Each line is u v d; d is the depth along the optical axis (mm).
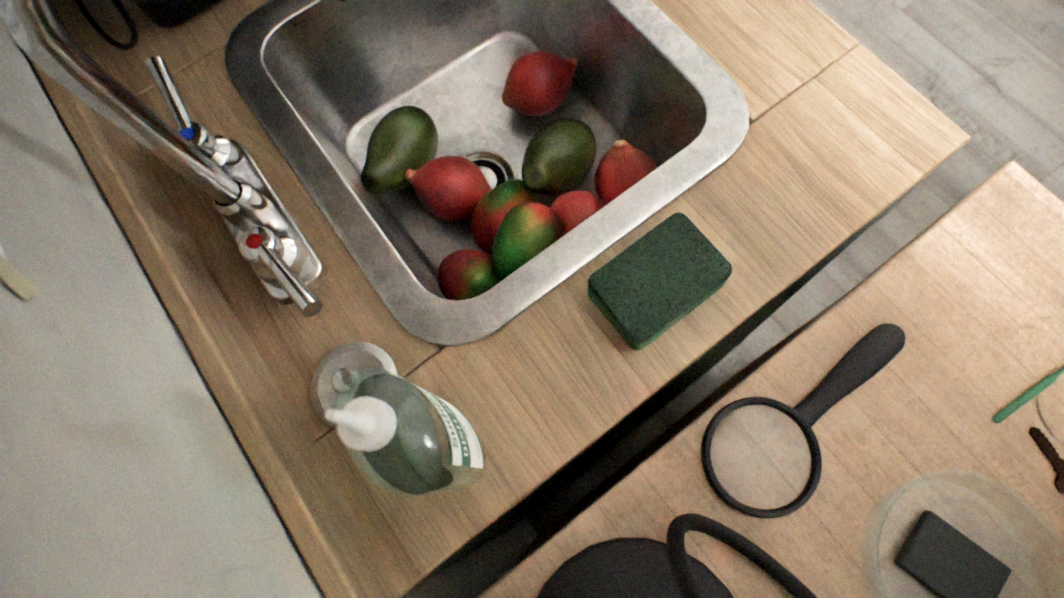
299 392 454
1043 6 1621
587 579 398
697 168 494
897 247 1421
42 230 337
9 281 278
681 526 368
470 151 698
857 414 439
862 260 1415
